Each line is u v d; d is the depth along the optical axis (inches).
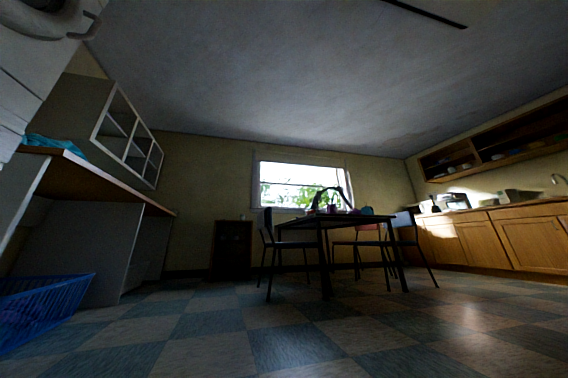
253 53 63.09
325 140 118.33
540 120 83.11
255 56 64.12
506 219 74.18
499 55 64.71
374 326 34.01
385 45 60.97
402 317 37.82
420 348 26.97
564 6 51.22
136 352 26.76
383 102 86.21
